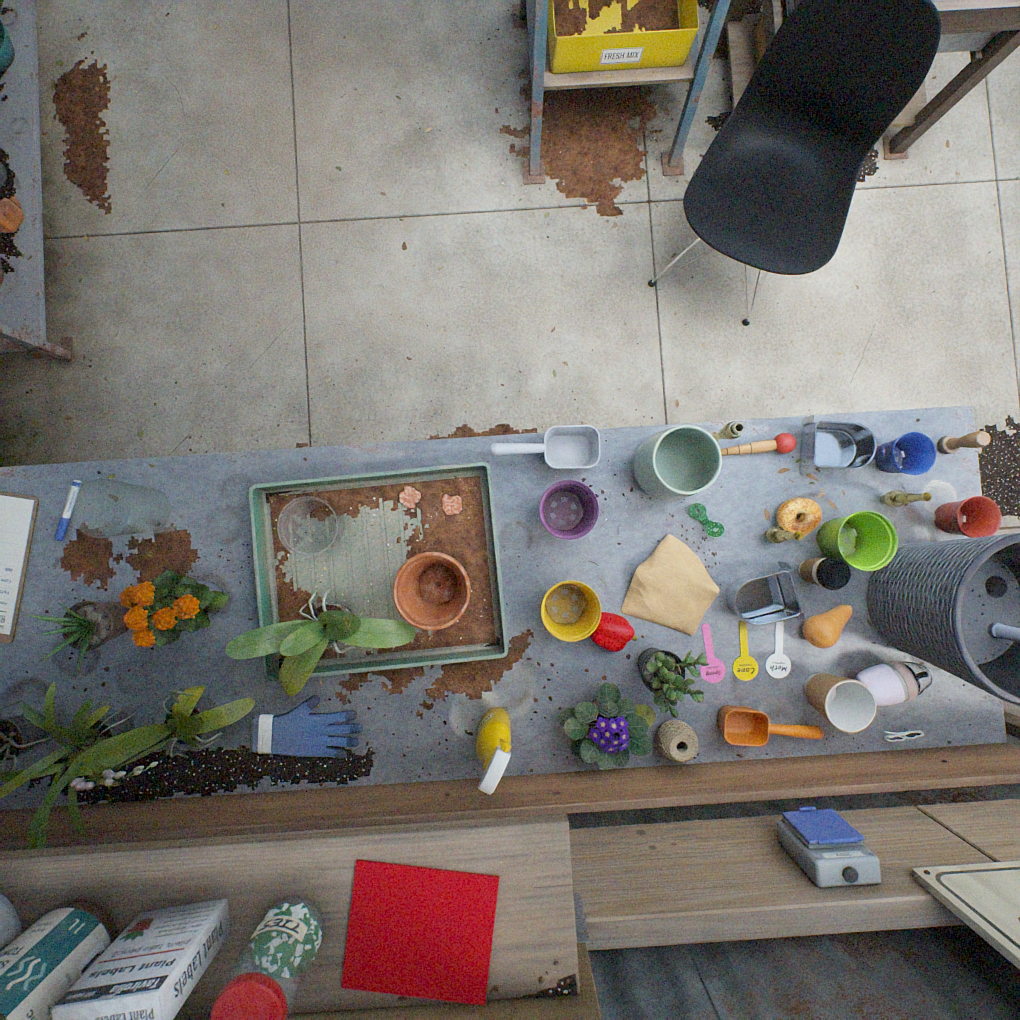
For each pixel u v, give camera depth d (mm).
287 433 2102
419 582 1214
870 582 1221
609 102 2159
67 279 2125
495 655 1169
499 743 1065
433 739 1210
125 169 2144
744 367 2118
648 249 2136
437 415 2107
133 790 1200
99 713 1045
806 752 1211
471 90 2161
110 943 649
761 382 2116
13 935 655
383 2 2175
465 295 2127
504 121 2156
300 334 2118
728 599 1207
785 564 1185
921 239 2141
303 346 2117
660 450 1228
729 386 2115
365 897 668
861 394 2115
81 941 621
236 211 2138
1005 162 2156
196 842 683
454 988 664
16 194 1995
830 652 1221
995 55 1699
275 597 1218
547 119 2156
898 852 904
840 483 1237
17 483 1231
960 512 1233
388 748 1209
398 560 1222
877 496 1236
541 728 1212
